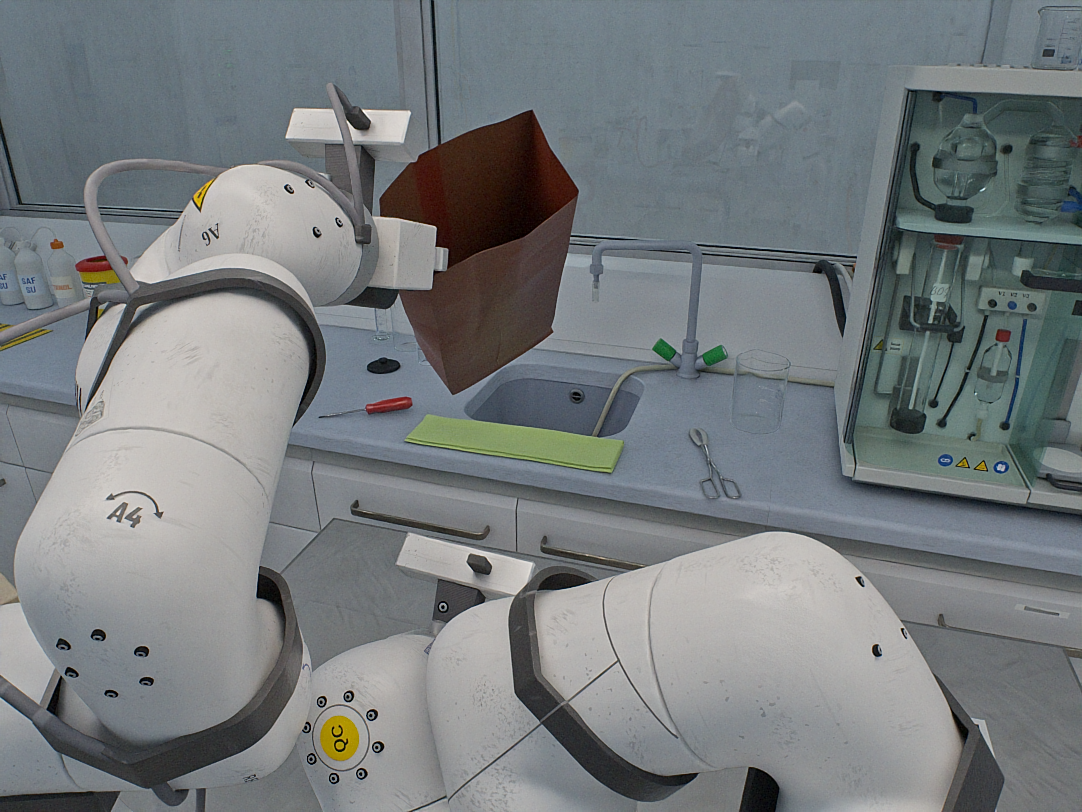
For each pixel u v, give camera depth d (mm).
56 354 1788
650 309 1779
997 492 1109
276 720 286
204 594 234
